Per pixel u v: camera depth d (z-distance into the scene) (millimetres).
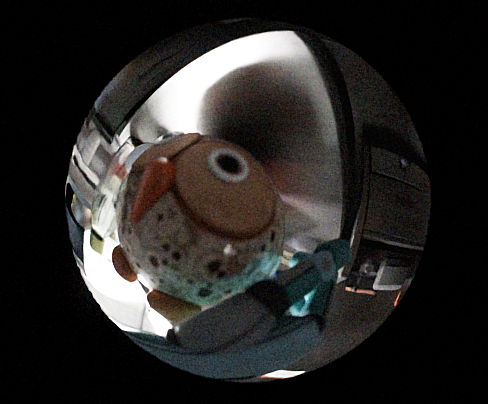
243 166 84
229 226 72
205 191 71
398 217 139
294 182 151
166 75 321
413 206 122
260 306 53
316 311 59
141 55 151
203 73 74
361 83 132
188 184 70
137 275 75
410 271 170
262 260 87
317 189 142
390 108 123
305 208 189
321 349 357
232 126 117
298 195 169
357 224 174
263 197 87
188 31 208
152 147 87
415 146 117
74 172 213
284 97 74
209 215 69
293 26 239
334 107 65
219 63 63
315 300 68
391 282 145
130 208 68
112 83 142
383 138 199
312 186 142
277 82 66
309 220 217
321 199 154
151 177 63
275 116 91
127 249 69
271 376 285
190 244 67
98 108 149
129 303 768
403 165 146
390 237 137
